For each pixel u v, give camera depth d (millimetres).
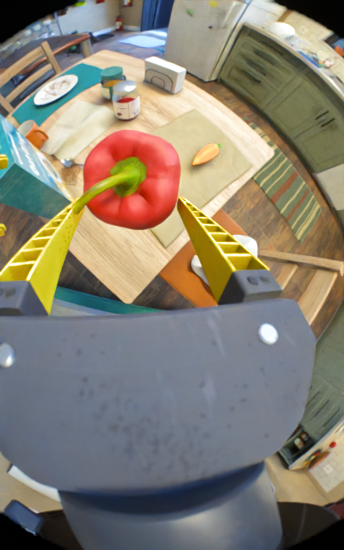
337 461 515
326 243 1418
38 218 1035
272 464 714
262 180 1229
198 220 100
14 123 310
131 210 116
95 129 386
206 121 428
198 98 413
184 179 448
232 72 811
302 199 1310
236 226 781
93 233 434
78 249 433
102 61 315
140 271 464
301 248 1368
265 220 1283
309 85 479
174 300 1256
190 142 434
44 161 294
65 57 659
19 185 179
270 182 1245
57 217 88
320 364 1278
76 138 377
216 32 360
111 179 95
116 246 447
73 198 389
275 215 1291
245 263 81
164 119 413
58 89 313
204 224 97
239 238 667
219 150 448
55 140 369
